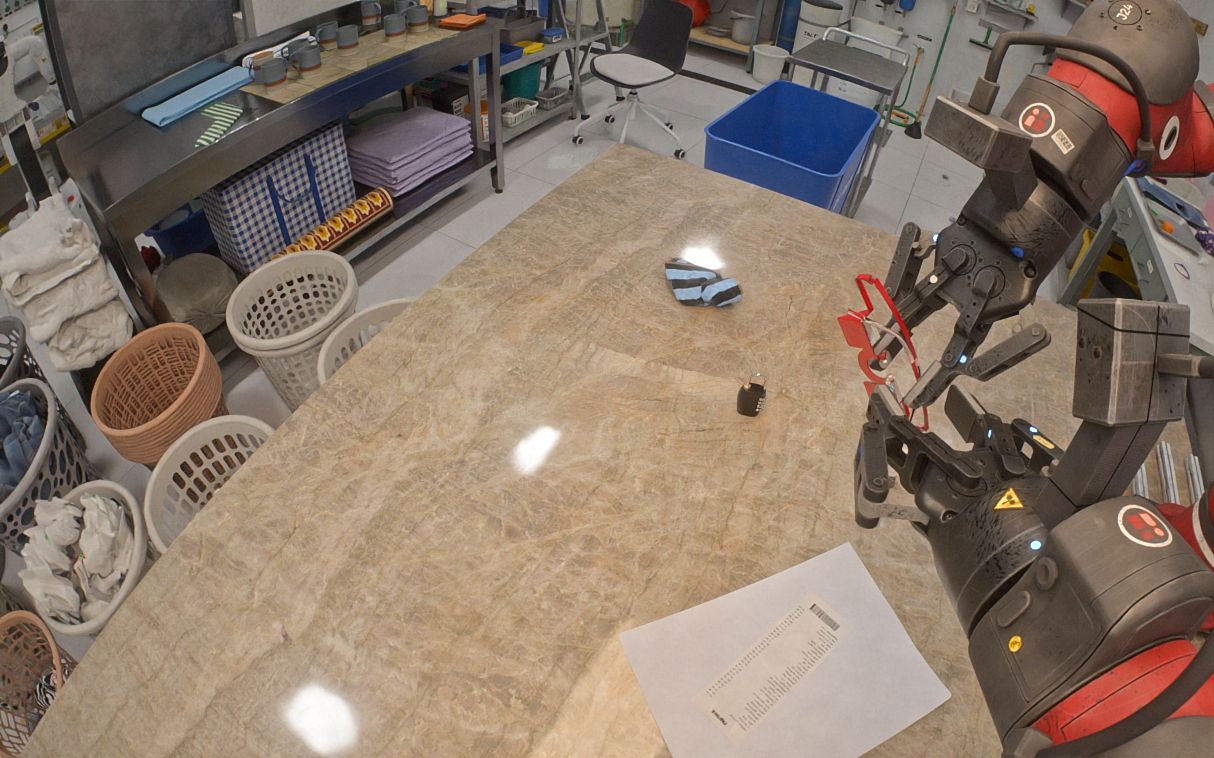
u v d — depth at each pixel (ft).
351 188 6.897
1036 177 1.034
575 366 2.537
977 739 1.540
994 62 0.820
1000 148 0.832
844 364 2.760
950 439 2.499
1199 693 0.375
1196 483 2.357
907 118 13.547
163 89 4.624
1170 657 0.427
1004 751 0.468
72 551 2.843
